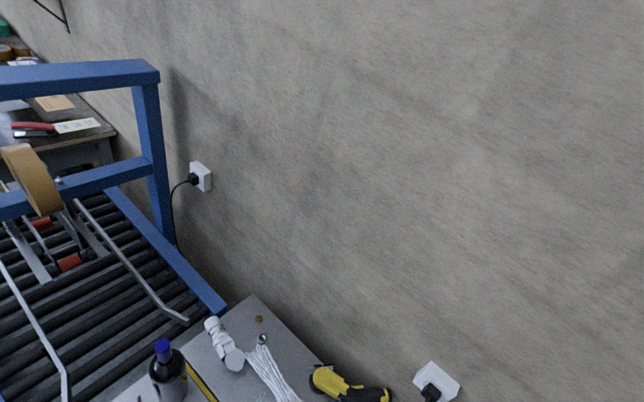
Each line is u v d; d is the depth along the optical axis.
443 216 0.588
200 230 1.359
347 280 0.850
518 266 0.536
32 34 1.742
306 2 0.588
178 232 1.546
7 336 0.998
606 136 0.397
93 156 1.552
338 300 0.916
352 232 0.762
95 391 0.883
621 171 0.401
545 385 0.597
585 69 0.384
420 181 0.589
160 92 1.085
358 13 0.534
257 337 0.957
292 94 0.703
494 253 0.554
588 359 0.525
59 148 1.376
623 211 0.416
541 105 0.426
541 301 0.536
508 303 0.576
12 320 0.955
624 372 0.497
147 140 1.040
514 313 0.577
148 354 0.988
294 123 0.736
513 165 0.478
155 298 1.045
